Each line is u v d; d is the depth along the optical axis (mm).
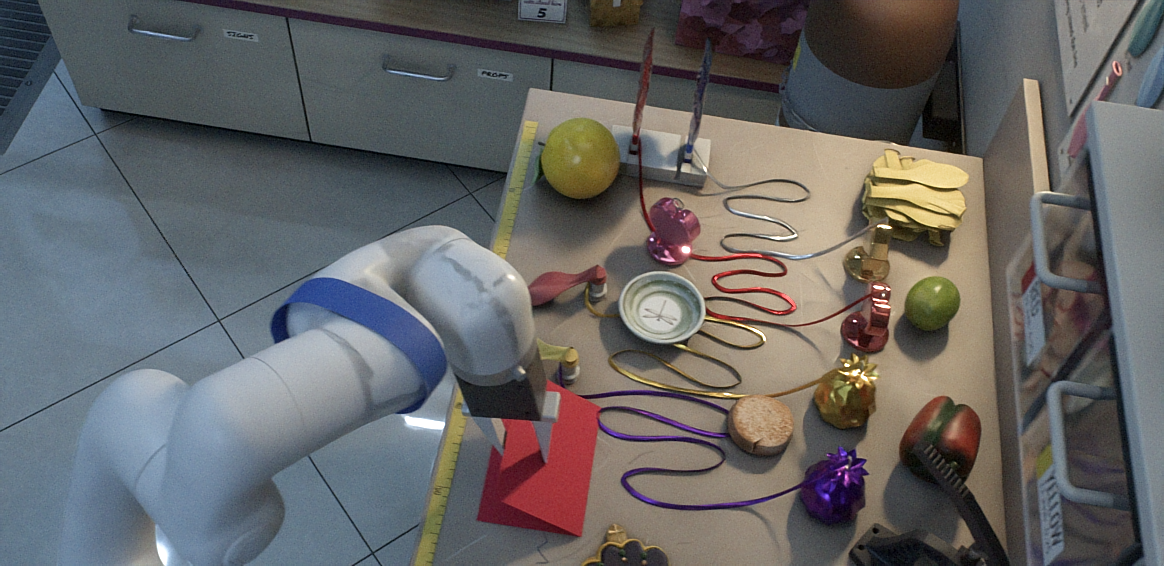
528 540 1132
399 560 2048
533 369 982
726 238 1364
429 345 830
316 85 2345
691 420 1221
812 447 1212
